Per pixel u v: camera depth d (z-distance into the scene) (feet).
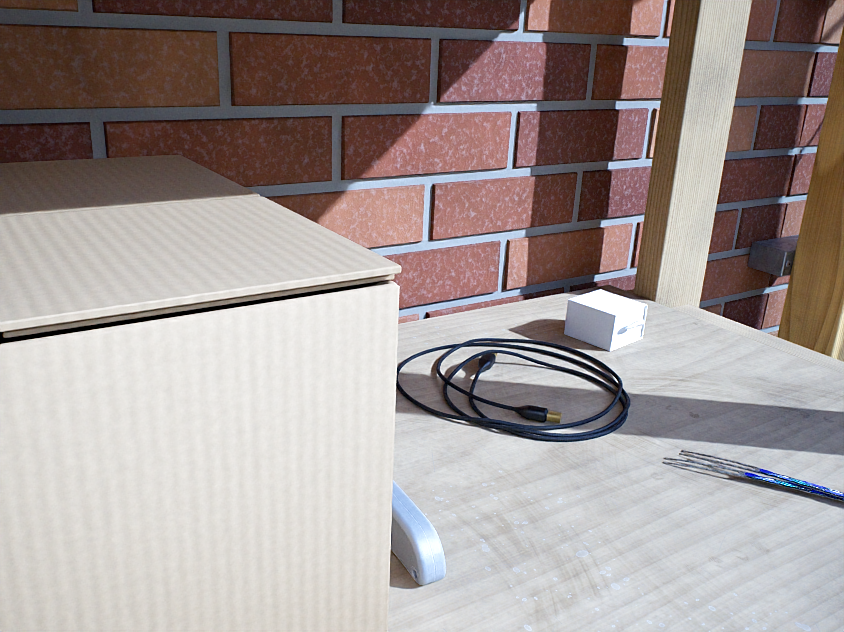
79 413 0.834
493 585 1.527
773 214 4.040
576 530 1.706
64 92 2.102
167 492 0.920
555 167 3.150
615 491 1.858
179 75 2.248
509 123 2.939
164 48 2.203
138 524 0.913
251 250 1.036
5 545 0.835
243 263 0.980
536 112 2.997
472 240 3.036
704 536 1.705
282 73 2.409
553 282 3.347
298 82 2.445
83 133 2.156
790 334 3.976
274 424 0.971
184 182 1.433
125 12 2.125
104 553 0.901
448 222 2.931
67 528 0.867
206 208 1.249
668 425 2.183
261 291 0.905
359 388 1.025
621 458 2.003
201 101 2.305
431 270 2.958
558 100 3.047
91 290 0.862
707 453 2.046
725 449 2.070
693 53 2.870
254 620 1.051
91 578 0.902
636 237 3.538
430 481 1.864
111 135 2.199
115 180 1.424
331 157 2.589
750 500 1.846
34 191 1.311
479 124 2.866
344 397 1.016
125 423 0.865
